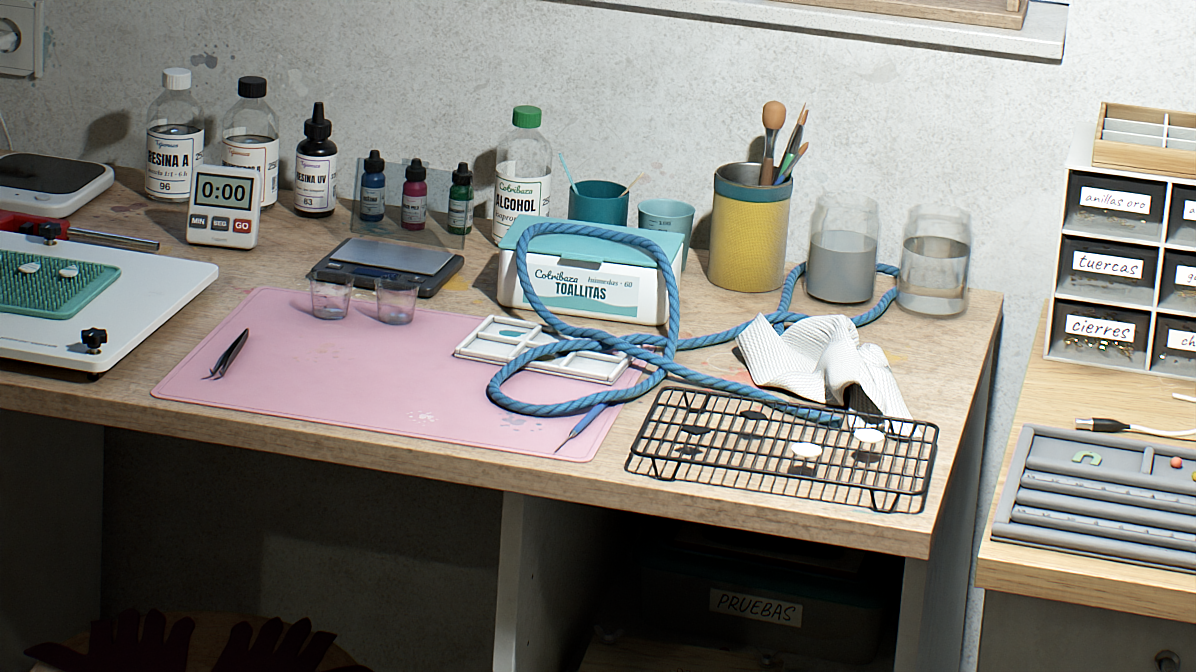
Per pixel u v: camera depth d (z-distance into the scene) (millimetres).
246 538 3122
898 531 2266
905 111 2827
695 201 2903
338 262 2736
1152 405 2551
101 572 3176
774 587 2679
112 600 3181
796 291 2778
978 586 2228
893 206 2854
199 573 3146
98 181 2906
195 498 3125
